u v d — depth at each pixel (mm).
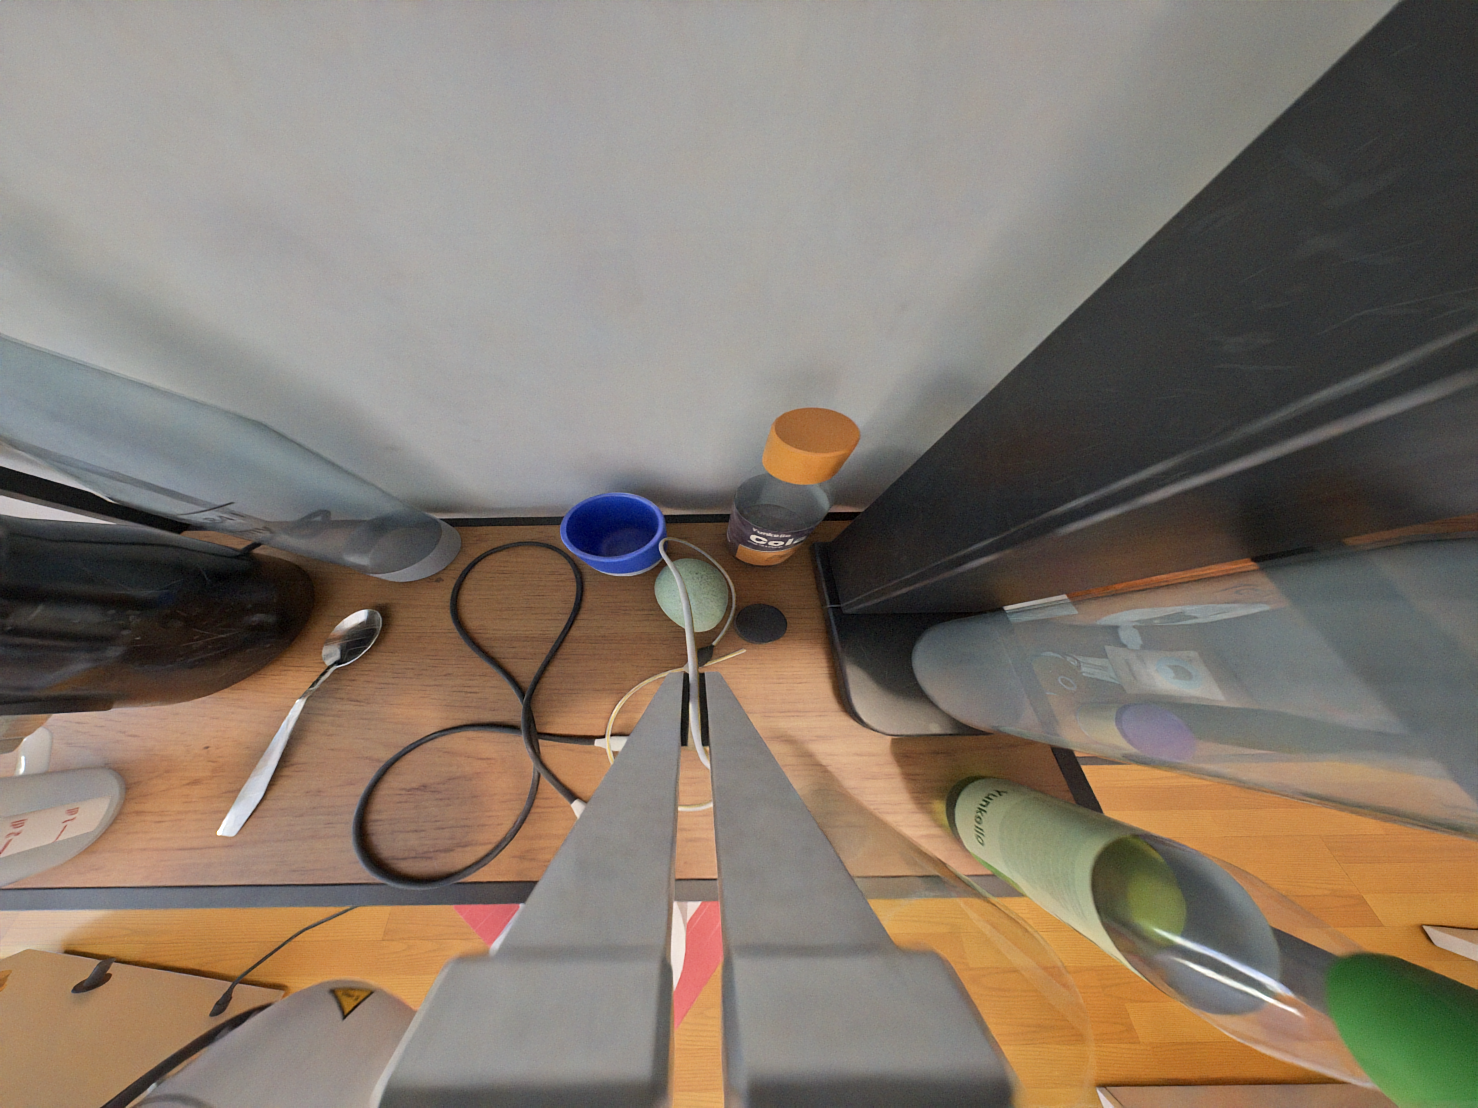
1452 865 832
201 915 811
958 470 157
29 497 280
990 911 801
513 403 231
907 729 246
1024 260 153
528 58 101
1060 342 112
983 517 144
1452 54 54
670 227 140
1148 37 99
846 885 51
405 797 246
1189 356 83
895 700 255
